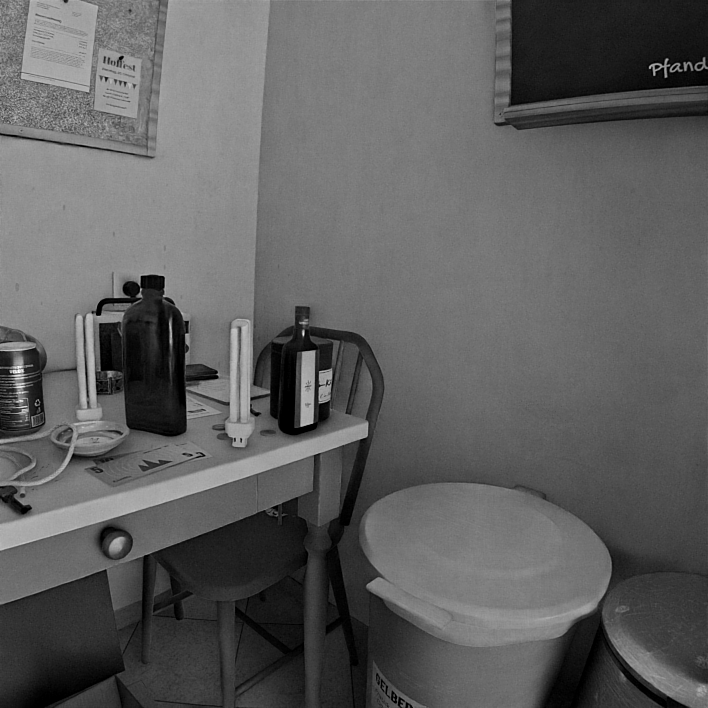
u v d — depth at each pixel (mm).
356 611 1179
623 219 670
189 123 1075
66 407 686
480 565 544
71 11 793
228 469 526
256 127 1225
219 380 913
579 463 761
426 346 954
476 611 477
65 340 949
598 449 736
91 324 561
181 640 1121
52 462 479
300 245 1174
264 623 1224
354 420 718
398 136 939
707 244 591
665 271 638
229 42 1104
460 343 900
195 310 1190
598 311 716
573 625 532
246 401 563
